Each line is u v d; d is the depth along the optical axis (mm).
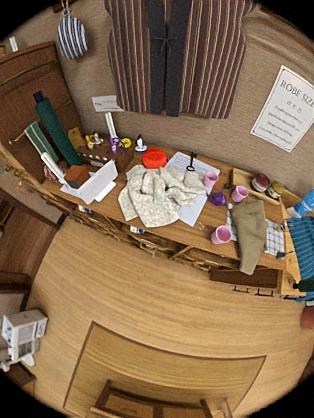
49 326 722
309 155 269
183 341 762
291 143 286
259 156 404
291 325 640
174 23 104
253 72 181
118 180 444
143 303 944
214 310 893
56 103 356
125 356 676
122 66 237
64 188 430
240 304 894
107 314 877
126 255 1153
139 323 852
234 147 427
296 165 336
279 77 150
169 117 422
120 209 387
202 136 446
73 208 684
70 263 1085
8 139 238
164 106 330
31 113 278
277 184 365
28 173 382
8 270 930
